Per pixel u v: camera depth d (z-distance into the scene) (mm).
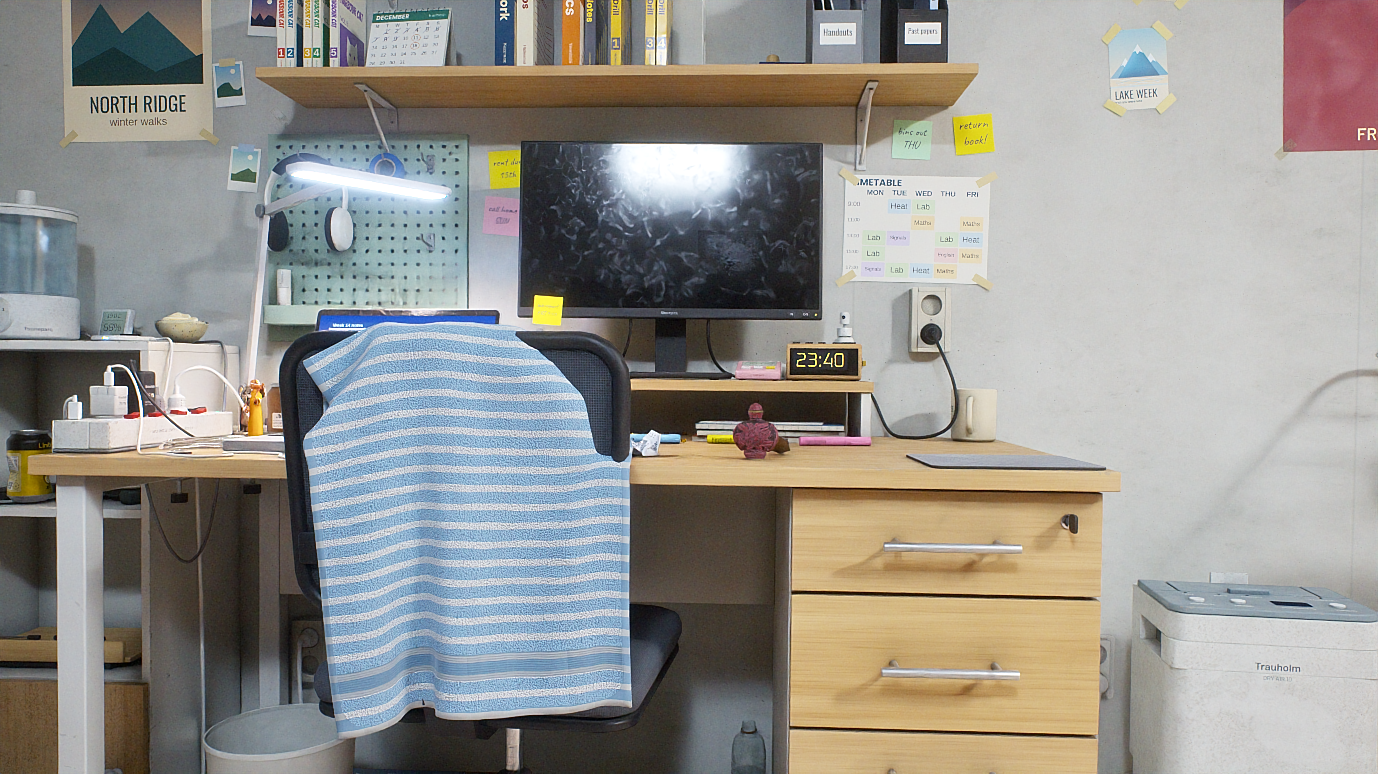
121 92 1926
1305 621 1461
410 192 1589
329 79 1713
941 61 1647
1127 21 1826
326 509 1136
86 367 1927
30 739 1635
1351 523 1829
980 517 1247
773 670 1829
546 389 1143
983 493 1246
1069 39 1833
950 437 1863
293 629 1901
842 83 1706
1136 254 1837
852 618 1259
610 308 1735
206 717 1813
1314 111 1812
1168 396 1840
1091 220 1839
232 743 1618
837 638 1261
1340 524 1830
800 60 1859
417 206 1887
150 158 1928
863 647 1259
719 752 1901
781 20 1859
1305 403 1828
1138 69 1826
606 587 1162
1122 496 1849
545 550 1162
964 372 1858
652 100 1825
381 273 1894
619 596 1160
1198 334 1835
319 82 1732
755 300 1731
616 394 1150
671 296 1734
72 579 1309
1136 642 1682
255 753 1651
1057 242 1843
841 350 1671
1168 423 1842
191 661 1761
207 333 1931
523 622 1164
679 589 1821
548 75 1679
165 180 1928
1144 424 1844
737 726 1898
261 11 1907
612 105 1862
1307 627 1461
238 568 1922
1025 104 1840
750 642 1893
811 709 1265
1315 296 1822
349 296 1899
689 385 1650
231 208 1922
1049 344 1849
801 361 1682
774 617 1808
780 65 1658
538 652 1160
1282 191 1820
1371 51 1804
